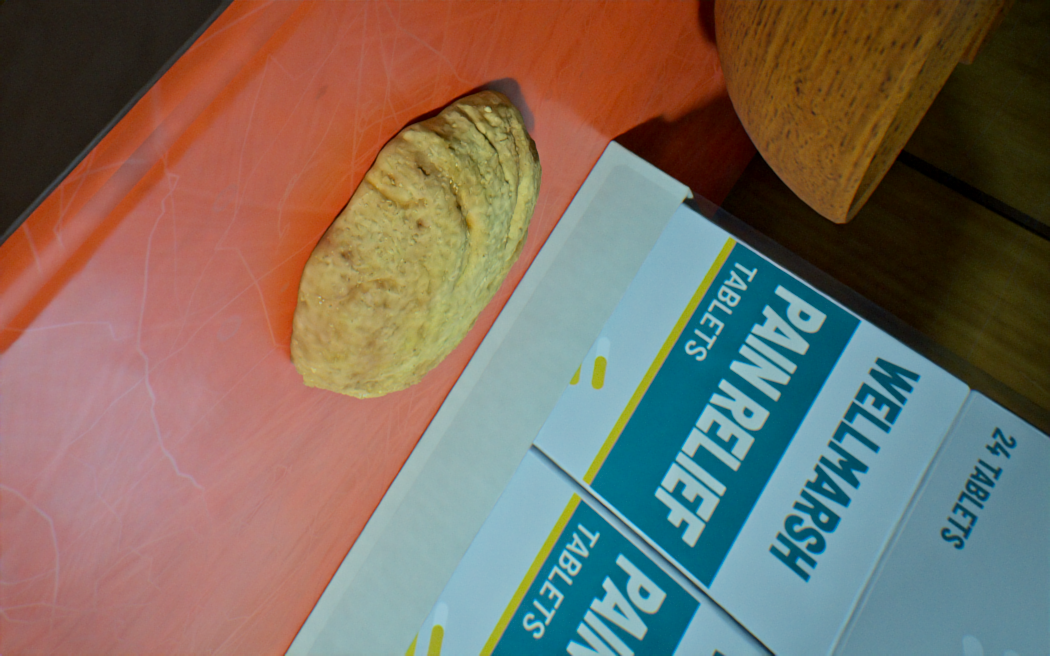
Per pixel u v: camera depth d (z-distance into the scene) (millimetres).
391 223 143
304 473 184
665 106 271
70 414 116
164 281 118
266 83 115
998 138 422
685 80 275
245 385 148
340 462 197
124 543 141
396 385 163
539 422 224
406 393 209
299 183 132
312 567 213
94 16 115
